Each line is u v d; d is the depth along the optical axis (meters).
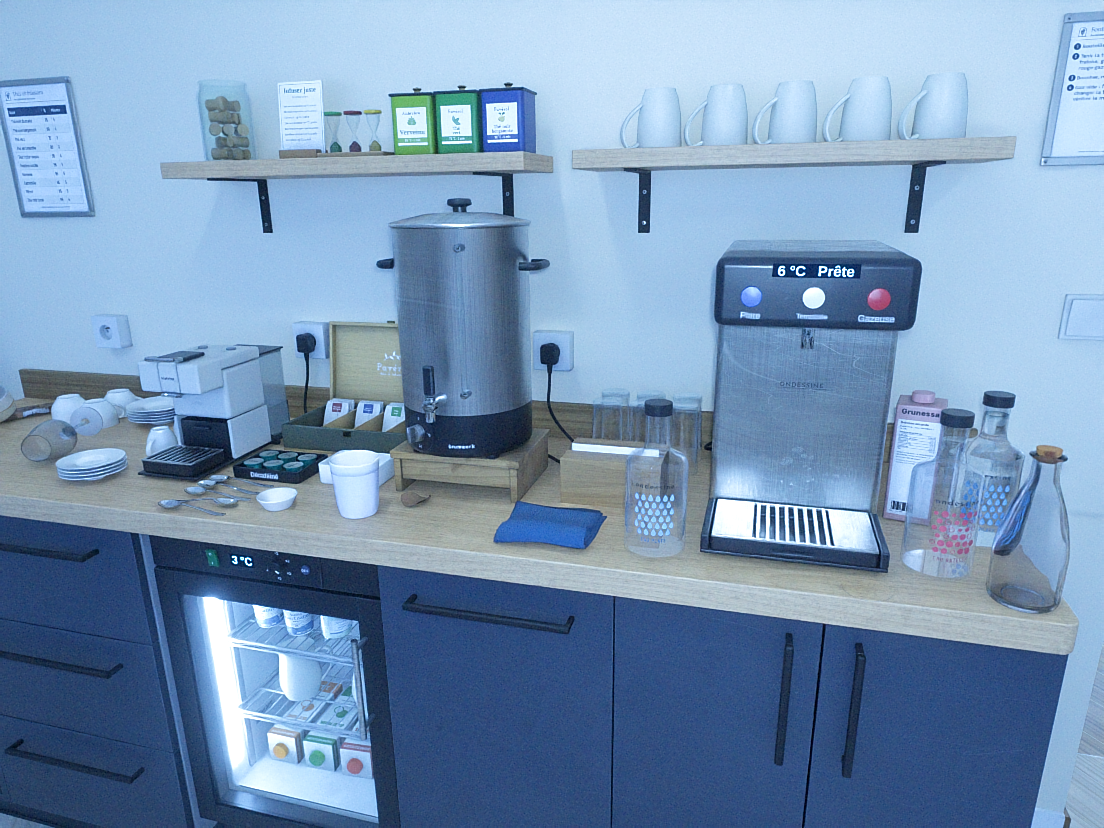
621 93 1.463
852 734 1.041
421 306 1.236
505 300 1.248
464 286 1.212
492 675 1.233
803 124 1.279
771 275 0.999
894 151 1.187
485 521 1.256
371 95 1.602
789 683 1.046
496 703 1.247
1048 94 1.276
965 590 1.018
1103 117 1.260
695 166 1.299
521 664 1.210
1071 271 1.340
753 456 1.199
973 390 1.440
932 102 1.221
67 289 1.977
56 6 1.748
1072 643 0.946
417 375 1.282
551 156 1.519
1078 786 1.860
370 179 1.656
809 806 1.138
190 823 1.574
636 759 1.201
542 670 1.202
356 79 1.601
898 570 1.075
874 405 1.125
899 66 1.323
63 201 1.895
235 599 1.374
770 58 1.375
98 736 1.563
